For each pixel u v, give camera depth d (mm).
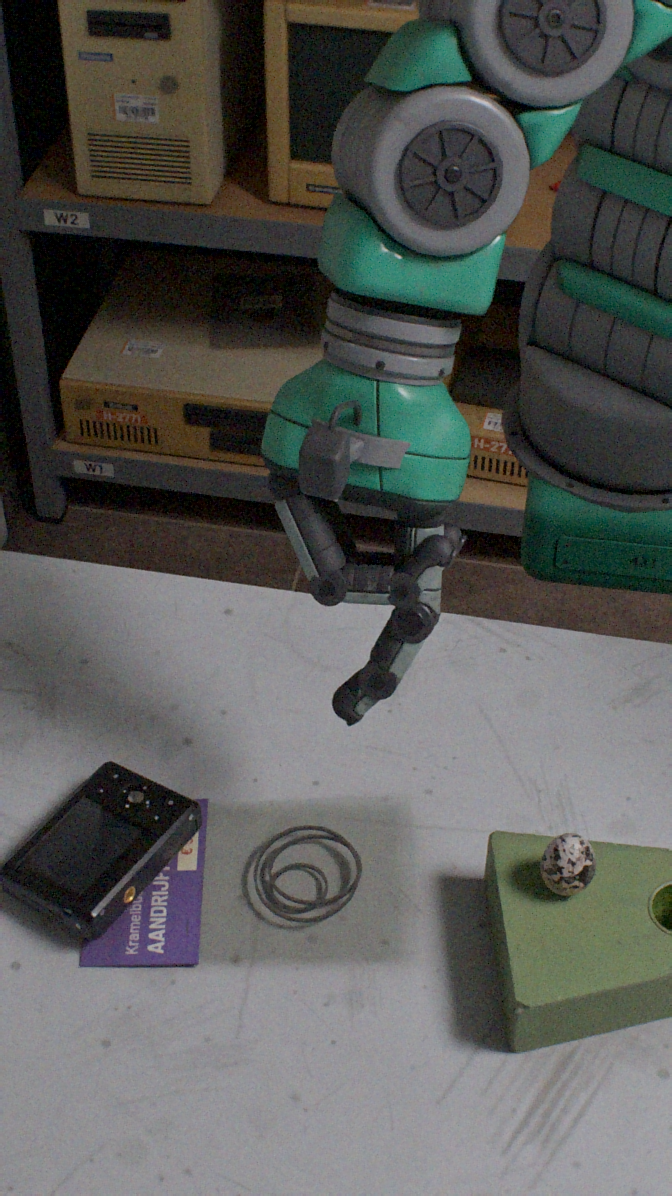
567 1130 708
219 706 896
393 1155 700
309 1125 711
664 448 1079
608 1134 706
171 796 816
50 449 2301
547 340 1107
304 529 728
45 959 775
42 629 939
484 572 2322
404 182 646
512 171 655
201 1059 736
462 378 2242
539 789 852
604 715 890
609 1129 708
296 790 853
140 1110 716
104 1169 695
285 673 914
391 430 700
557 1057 736
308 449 653
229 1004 758
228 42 1964
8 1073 729
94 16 1831
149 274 2430
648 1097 719
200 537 2377
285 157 1943
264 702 898
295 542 732
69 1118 713
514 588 2298
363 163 652
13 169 1999
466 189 653
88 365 2261
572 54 639
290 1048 740
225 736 880
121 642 931
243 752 872
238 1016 753
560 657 922
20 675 913
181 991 763
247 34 2060
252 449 2242
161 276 2426
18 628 940
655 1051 737
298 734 881
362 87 1858
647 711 892
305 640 932
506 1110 716
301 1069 732
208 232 1998
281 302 2332
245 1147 703
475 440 2202
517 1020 715
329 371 706
